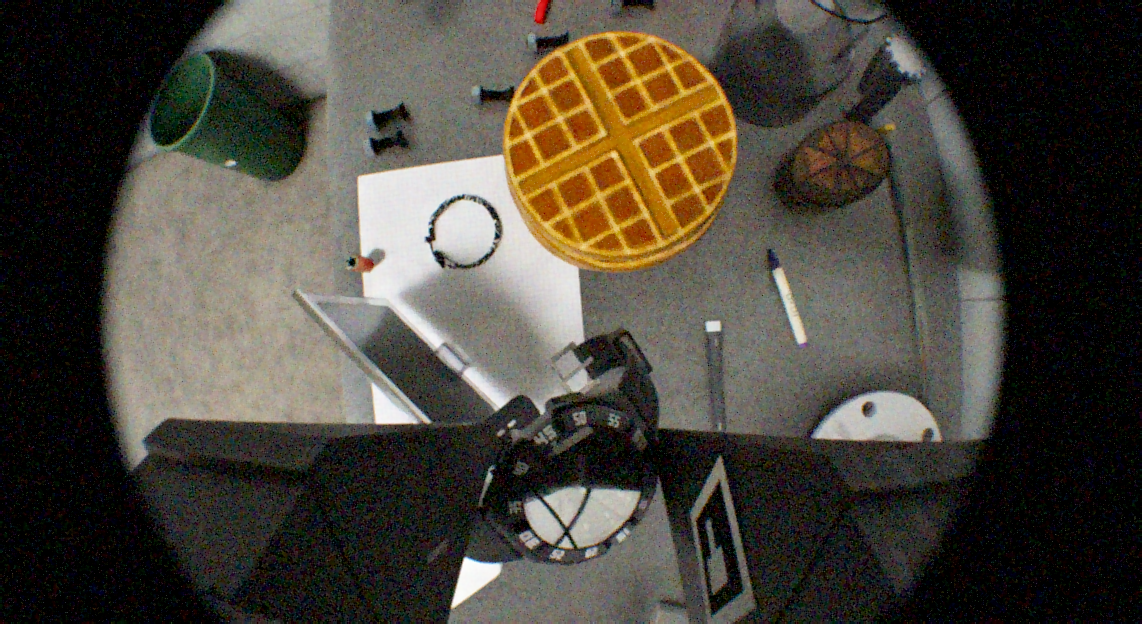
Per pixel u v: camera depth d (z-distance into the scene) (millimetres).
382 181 378
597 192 285
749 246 348
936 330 331
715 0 349
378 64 379
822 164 310
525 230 366
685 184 282
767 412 347
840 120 339
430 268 374
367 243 380
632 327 358
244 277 1370
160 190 1414
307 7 910
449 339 373
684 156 280
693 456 86
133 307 1431
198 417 1395
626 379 123
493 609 371
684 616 340
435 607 74
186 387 1400
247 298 1369
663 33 353
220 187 1381
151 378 1421
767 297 347
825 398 342
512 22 366
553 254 352
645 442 112
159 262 1413
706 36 350
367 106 380
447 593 81
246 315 1369
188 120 1069
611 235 285
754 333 348
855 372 339
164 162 1413
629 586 359
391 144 367
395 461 58
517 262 367
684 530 90
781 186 332
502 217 368
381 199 378
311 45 1062
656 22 354
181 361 1402
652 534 357
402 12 377
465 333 371
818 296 343
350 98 382
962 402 329
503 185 367
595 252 286
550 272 364
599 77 285
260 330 1364
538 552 105
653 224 282
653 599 357
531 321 366
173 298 1405
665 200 282
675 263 354
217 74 909
